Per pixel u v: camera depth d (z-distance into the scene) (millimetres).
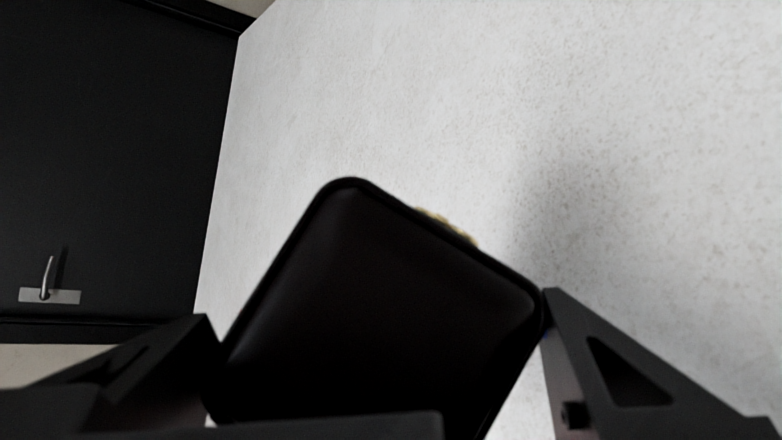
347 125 417
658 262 179
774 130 155
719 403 97
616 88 205
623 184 195
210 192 1711
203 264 790
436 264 119
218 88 1721
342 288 116
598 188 205
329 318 115
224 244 699
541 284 222
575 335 113
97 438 74
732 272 159
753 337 152
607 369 113
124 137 1573
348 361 115
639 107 195
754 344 151
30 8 1445
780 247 149
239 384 113
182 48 1660
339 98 440
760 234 154
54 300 1478
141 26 1595
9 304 1427
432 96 317
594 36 218
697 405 97
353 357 115
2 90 1413
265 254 545
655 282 179
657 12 194
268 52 657
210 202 1711
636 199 190
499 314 119
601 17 216
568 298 122
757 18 164
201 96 1692
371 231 118
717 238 164
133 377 96
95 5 1529
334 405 114
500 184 253
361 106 401
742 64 166
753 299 153
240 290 602
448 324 117
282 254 119
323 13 506
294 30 578
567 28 232
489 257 122
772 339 148
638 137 193
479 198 265
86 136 1520
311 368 114
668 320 173
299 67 543
